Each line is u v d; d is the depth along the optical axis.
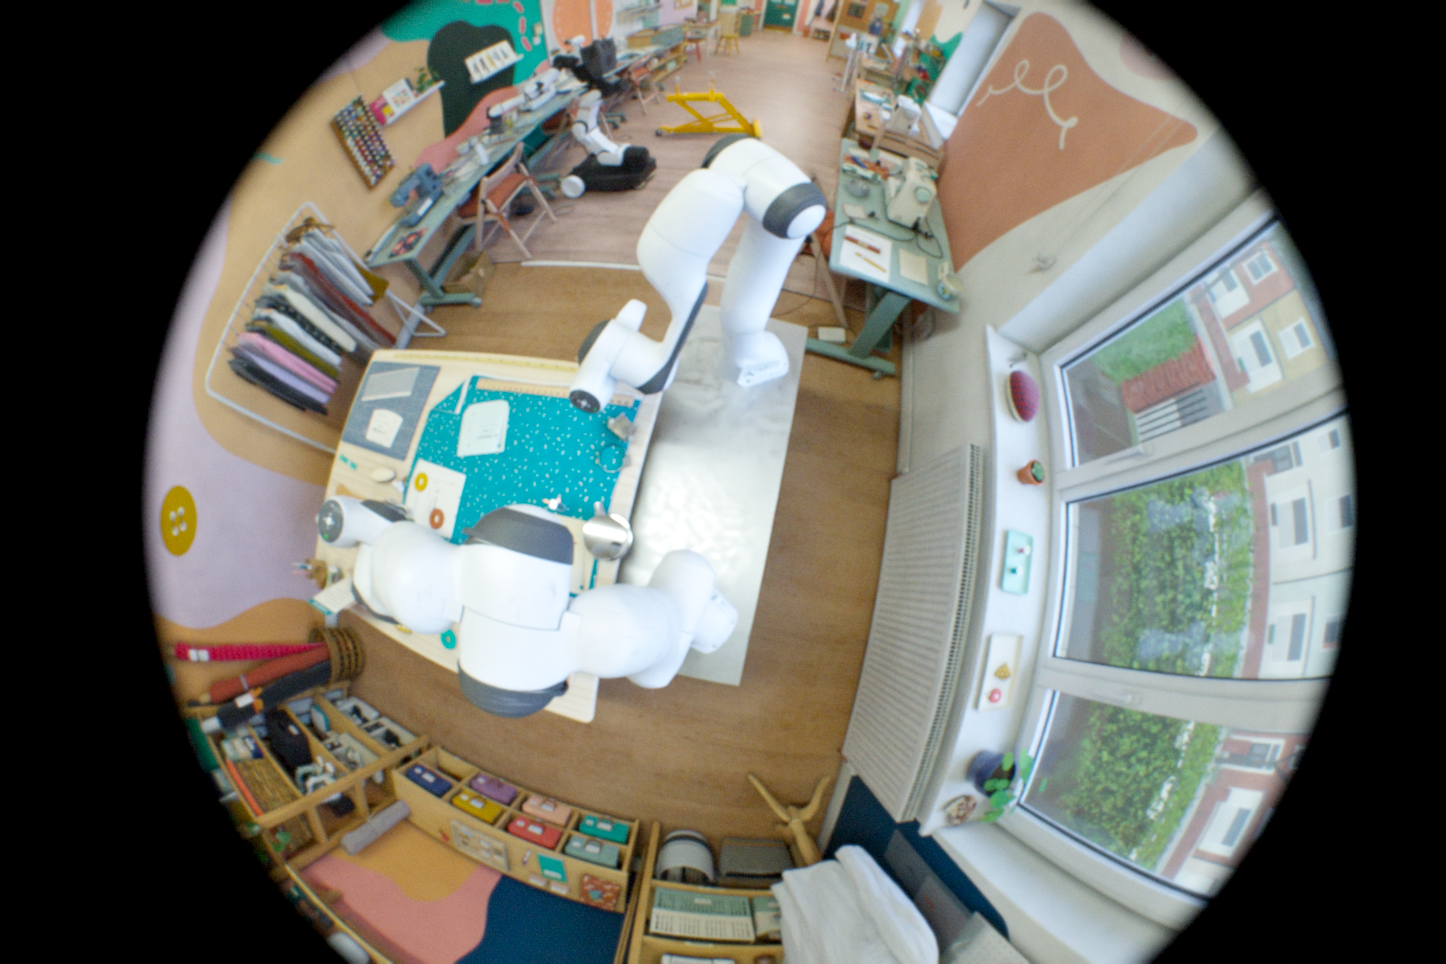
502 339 1.819
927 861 0.768
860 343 1.746
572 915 0.824
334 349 0.893
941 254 1.358
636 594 0.396
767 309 0.707
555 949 0.570
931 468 1.414
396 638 0.709
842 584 1.799
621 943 0.715
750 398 1.058
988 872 0.540
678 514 0.982
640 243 0.435
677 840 1.379
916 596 1.325
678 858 1.229
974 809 0.837
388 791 0.951
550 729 1.512
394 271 1.340
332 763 0.641
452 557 0.277
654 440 1.008
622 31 1.597
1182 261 0.360
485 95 1.046
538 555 0.297
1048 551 1.035
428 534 0.286
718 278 2.022
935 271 1.325
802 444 1.895
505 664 0.266
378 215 0.950
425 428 0.819
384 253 1.073
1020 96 0.615
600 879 0.972
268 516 0.786
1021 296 0.988
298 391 0.765
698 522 0.984
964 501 1.141
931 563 1.276
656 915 0.839
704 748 1.590
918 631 1.245
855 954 0.429
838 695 1.703
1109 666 0.671
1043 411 1.134
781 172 0.371
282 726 0.534
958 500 1.188
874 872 0.732
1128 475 0.723
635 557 0.951
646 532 0.965
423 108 0.664
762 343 0.968
